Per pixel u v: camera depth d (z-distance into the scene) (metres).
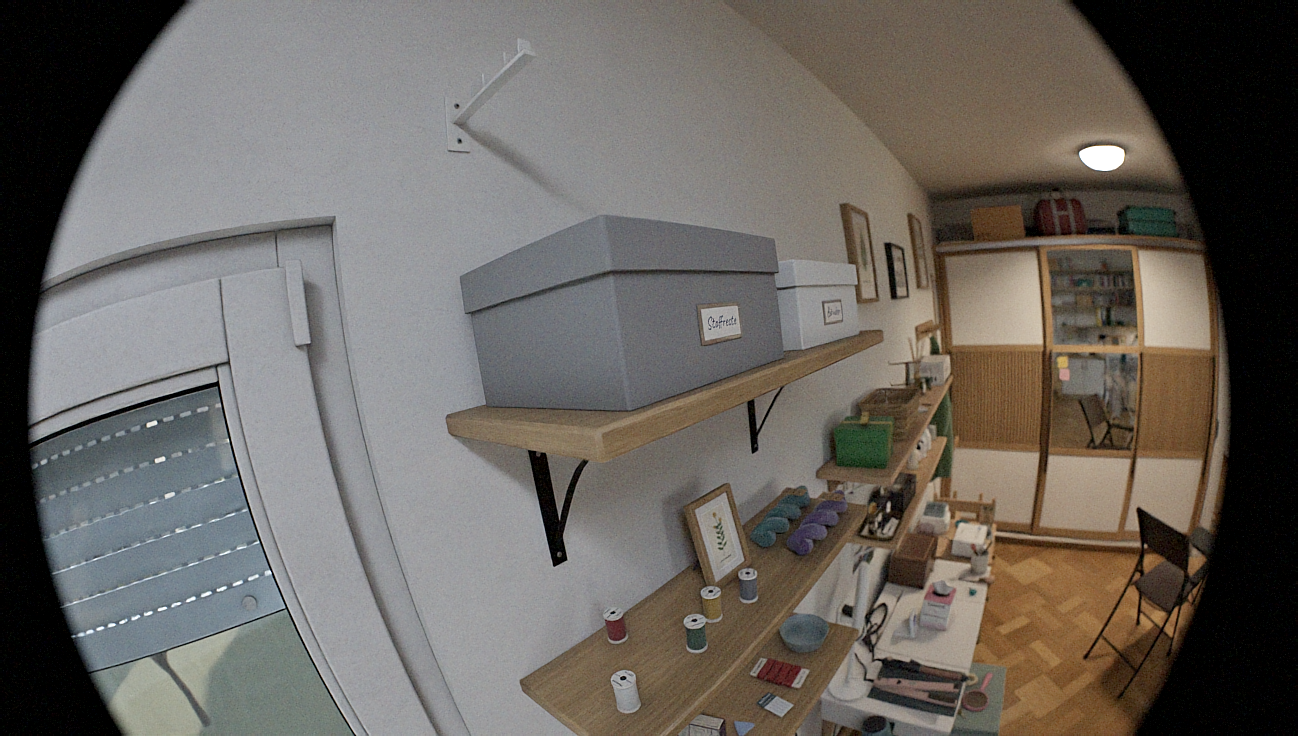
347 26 0.318
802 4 0.808
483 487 0.479
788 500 0.828
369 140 0.364
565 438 0.299
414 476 0.424
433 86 0.403
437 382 0.439
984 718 1.109
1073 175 1.849
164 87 0.193
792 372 0.460
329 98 0.326
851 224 1.251
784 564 0.686
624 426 0.290
